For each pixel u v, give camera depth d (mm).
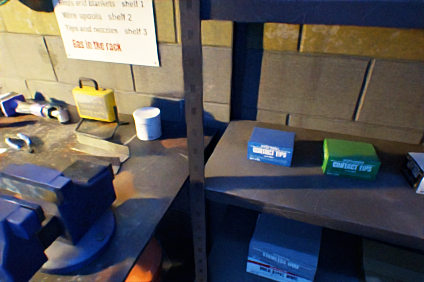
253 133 779
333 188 668
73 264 548
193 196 695
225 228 1089
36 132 1039
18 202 443
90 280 537
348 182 686
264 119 968
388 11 383
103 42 1024
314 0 405
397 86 779
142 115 951
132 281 987
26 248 457
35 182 484
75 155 843
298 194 652
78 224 565
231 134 893
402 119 818
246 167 743
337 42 774
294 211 618
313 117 908
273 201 633
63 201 482
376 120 844
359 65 785
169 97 1059
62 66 1157
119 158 831
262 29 822
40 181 486
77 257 556
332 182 686
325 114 887
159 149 928
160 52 972
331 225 603
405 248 1002
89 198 585
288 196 646
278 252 847
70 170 619
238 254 989
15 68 1257
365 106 834
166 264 1330
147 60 1000
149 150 924
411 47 723
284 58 843
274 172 723
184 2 463
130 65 1043
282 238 890
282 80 879
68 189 489
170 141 971
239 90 935
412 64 741
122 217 674
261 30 825
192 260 1346
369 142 841
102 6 952
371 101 821
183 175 809
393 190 659
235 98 955
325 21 414
